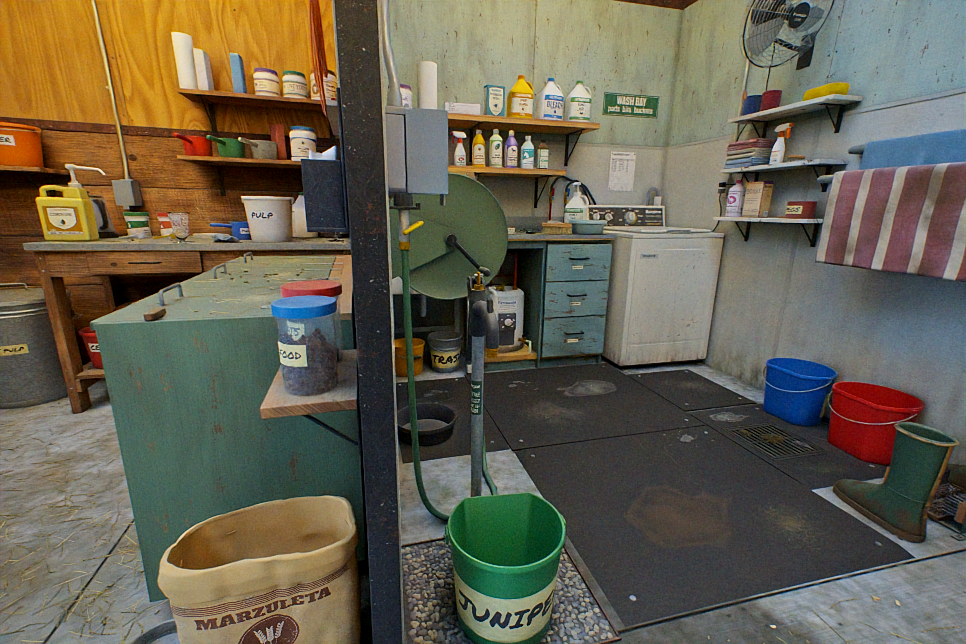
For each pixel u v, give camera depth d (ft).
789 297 8.397
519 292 9.944
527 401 8.253
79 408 7.647
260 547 3.653
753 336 9.198
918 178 5.669
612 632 3.831
